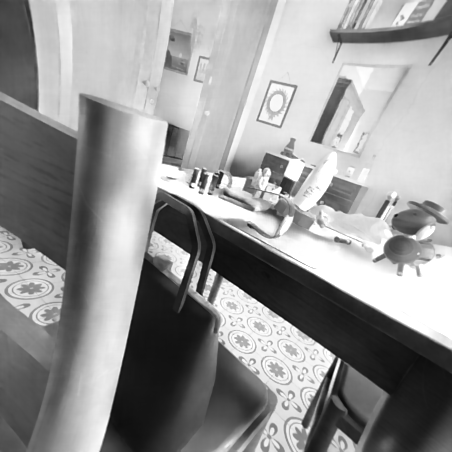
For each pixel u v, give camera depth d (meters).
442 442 0.376
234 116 2.298
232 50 1.959
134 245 0.107
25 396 0.163
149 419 0.371
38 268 1.385
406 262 0.539
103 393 0.136
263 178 0.755
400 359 0.387
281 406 1.113
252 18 1.989
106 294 0.111
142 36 1.451
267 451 0.947
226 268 0.531
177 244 0.600
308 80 3.196
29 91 1.257
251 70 2.208
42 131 0.115
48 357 0.159
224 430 0.455
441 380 0.364
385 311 0.358
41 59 1.196
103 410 0.145
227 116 2.220
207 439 0.434
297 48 3.241
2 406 0.172
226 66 1.977
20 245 1.515
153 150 0.095
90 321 0.114
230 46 1.931
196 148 2.095
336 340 0.428
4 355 0.169
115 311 0.117
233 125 2.336
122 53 1.401
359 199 2.786
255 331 1.487
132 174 0.094
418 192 2.732
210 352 0.365
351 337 0.416
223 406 0.490
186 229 0.581
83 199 0.096
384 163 2.855
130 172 0.093
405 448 0.396
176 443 0.377
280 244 0.468
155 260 0.414
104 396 0.139
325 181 0.636
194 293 0.377
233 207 0.621
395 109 2.785
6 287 1.222
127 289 0.116
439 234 2.684
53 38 1.203
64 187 0.115
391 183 2.837
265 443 0.965
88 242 0.101
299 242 0.523
